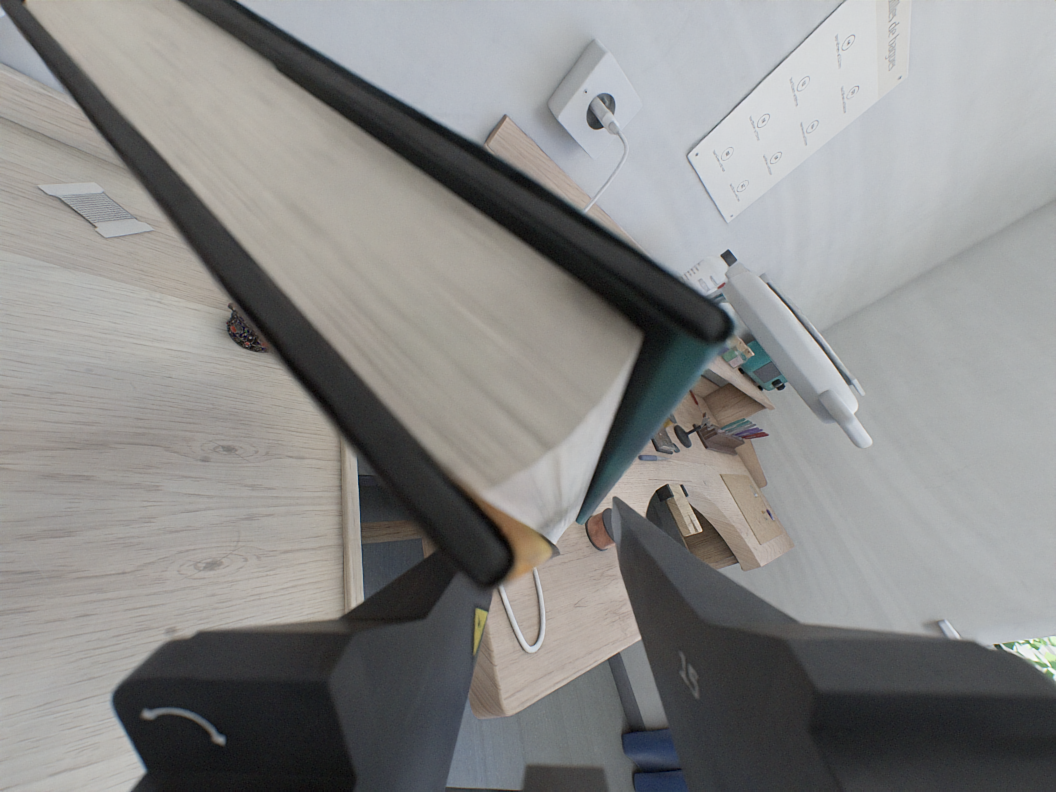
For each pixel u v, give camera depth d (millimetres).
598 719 1423
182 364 334
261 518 311
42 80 342
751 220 749
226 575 277
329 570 325
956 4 511
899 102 616
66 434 260
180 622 249
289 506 331
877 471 1144
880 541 1112
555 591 397
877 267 1043
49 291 297
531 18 400
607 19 419
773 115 568
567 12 405
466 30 394
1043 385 959
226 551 285
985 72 614
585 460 52
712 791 63
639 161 574
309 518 336
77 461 256
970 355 1056
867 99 590
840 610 1144
